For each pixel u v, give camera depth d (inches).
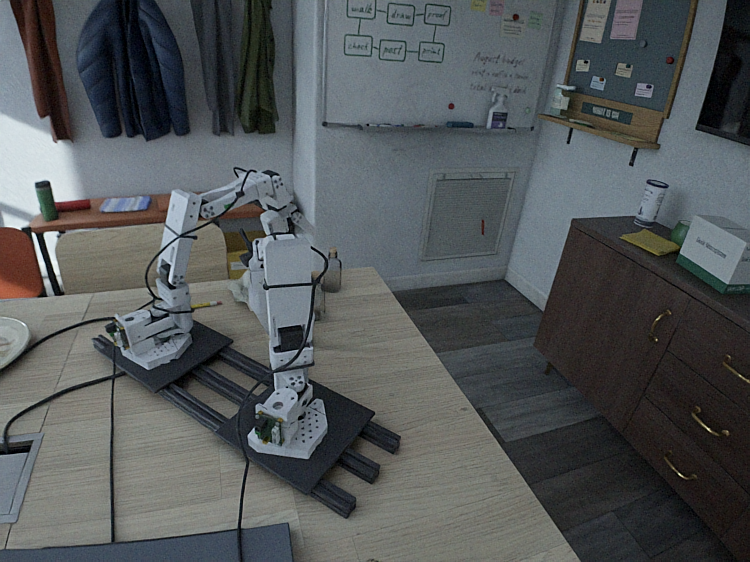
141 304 33.80
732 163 51.53
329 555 17.86
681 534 47.55
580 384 62.49
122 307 33.25
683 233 51.84
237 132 91.19
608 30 67.02
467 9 70.39
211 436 23.05
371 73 71.39
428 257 94.77
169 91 76.46
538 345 71.06
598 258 57.11
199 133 88.92
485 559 17.97
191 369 26.35
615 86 67.80
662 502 51.77
